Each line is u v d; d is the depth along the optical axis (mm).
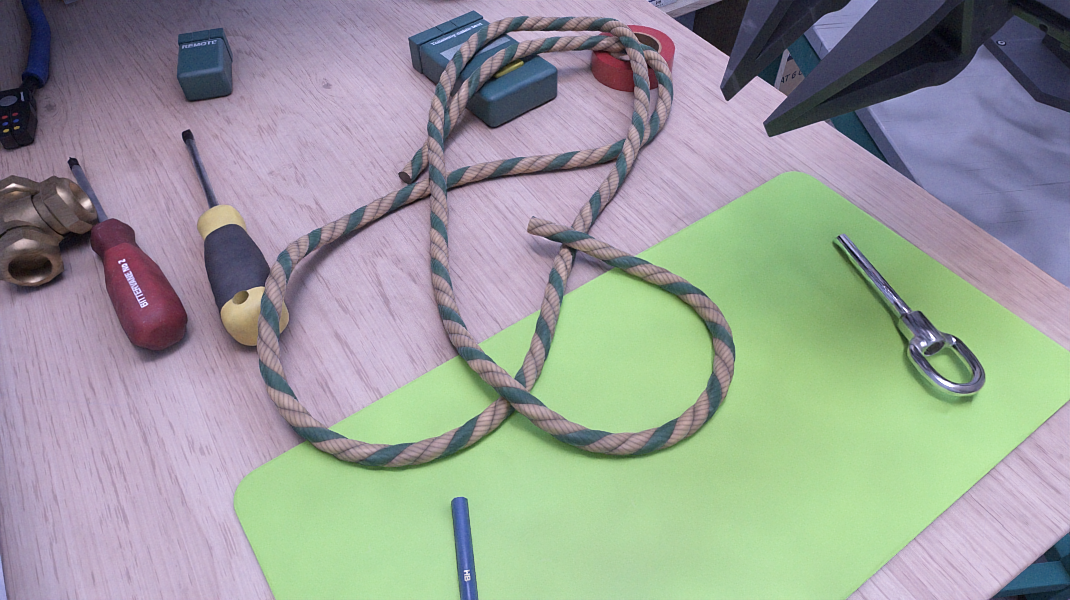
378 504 337
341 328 406
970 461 343
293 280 430
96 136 523
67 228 435
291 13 627
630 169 486
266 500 340
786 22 299
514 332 399
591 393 373
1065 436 353
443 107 489
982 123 570
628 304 409
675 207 462
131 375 389
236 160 502
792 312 403
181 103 547
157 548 328
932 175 533
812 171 480
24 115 521
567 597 308
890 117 578
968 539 322
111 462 357
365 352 395
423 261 437
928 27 247
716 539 323
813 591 307
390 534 328
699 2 1310
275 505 338
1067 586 1011
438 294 408
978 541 321
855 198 463
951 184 527
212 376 388
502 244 445
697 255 432
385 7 630
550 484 341
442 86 496
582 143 505
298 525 332
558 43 529
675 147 500
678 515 330
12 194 438
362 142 512
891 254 429
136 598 315
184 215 468
